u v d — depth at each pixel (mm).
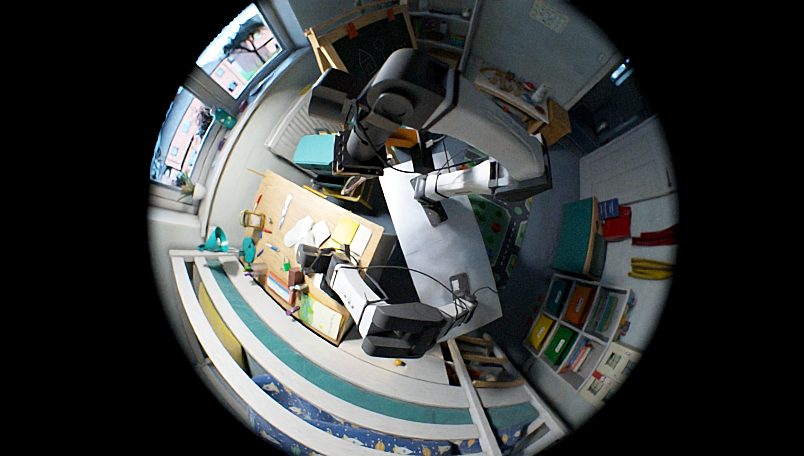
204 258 291
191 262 220
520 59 726
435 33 726
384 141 211
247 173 543
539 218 1233
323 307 521
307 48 414
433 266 559
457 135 161
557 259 1095
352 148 221
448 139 1331
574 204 1055
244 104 349
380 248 680
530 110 885
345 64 396
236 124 355
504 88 871
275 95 473
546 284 1146
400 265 1202
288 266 539
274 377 183
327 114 144
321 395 220
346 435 116
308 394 199
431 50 967
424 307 253
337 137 233
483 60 942
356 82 126
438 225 577
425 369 536
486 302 537
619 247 584
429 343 215
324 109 137
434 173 601
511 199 267
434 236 572
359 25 287
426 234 573
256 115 435
